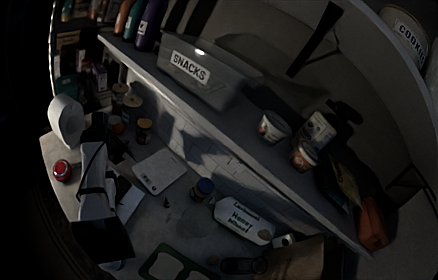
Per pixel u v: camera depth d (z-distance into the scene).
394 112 0.197
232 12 0.344
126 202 0.440
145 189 0.528
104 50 0.742
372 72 0.186
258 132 0.299
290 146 0.365
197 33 0.425
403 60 0.064
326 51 0.281
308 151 0.269
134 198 0.468
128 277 0.253
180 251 0.418
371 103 0.263
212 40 0.417
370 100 0.262
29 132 0.665
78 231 0.107
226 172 0.624
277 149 0.316
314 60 0.310
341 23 0.142
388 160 0.271
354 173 0.363
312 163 0.256
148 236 0.404
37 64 1.066
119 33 0.371
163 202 0.526
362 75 0.250
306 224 0.540
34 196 0.454
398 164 0.245
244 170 0.573
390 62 0.099
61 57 0.480
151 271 0.300
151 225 0.440
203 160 0.659
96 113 0.300
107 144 0.282
